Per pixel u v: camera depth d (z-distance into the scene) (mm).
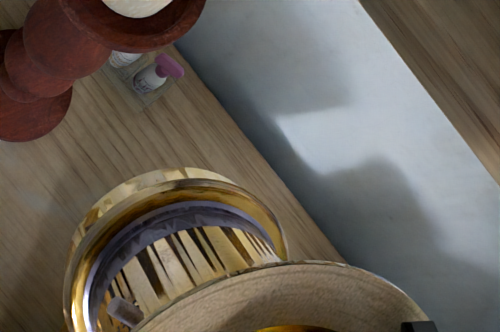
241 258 234
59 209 601
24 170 596
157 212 256
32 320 581
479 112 265
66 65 469
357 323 206
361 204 671
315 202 718
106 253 256
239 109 710
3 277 578
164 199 255
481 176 552
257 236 254
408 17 260
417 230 640
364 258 720
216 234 244
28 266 586
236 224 254
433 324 203
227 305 194
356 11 536
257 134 715
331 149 652
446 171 573
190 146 646
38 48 469
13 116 585
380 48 542
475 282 630
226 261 231
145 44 391
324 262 198
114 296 241
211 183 261
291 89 639
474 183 561
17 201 591
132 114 633
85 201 609
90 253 256
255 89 673
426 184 597
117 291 241
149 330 190
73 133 614
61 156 608
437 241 631
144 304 228
